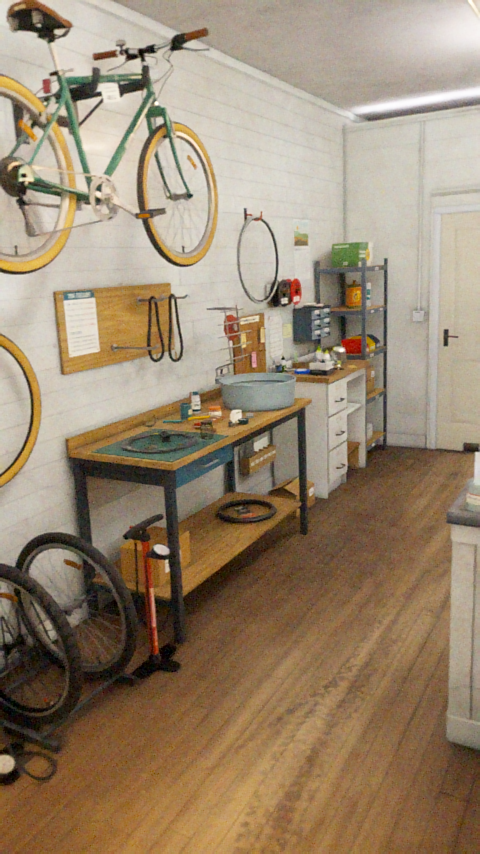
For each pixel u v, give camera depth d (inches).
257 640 125.11
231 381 166.27
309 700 107.43
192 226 158.87
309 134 210.47
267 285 192.13
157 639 127.03
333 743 97.73
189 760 95.70
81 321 127.85
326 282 230.98
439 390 237.37
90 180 107.79
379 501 193.47
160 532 137.50
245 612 135.30
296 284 201.02
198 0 130.33
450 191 220.05
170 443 128.74
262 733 100.44
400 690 108.92
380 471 220.57
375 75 189.49
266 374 168.35
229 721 103.39
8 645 100.51
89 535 131.74
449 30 154.90
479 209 218.07
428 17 145.78
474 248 221.93
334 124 226.78
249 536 150.69
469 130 214.96
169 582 130.50
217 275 169.99
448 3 138.35
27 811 88.16
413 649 120.03
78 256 127.05
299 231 209.23
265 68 177.46
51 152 119.47
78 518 132.28
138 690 111.99
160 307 149.11
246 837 82.55
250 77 176.95
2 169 92.05
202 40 153.29
